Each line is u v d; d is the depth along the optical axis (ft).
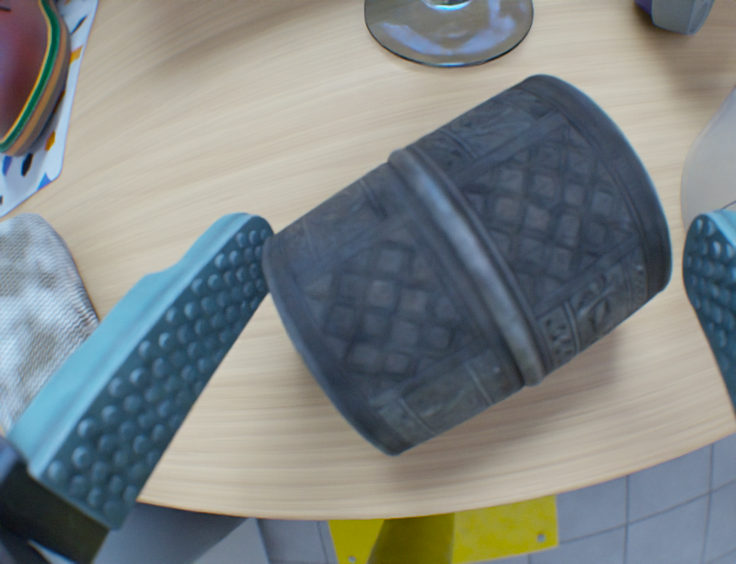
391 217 0.231
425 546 1.575
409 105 0.397
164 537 2.548
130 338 0.183
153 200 0.472
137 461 0.171
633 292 0.217
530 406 0.330
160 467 0.423
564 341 0.225
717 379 0.277
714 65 0.304
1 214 0.604
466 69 0.386
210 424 0.411
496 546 2.772
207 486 0.403
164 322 0.200
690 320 0.295
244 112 0.451
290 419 0.387
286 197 0.419
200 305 0.230
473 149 0.227
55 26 0.594
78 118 0.559
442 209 0.218
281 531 3.327
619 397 0.308
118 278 0.473
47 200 0.553
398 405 0.232
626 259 0.205
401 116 0.398
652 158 0.323
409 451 0.353
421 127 0.391
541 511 2.727
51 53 0.555
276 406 0.393
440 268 0.217
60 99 0.590
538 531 2.699
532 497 0.317
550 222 0.205
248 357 0.408
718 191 0.297
